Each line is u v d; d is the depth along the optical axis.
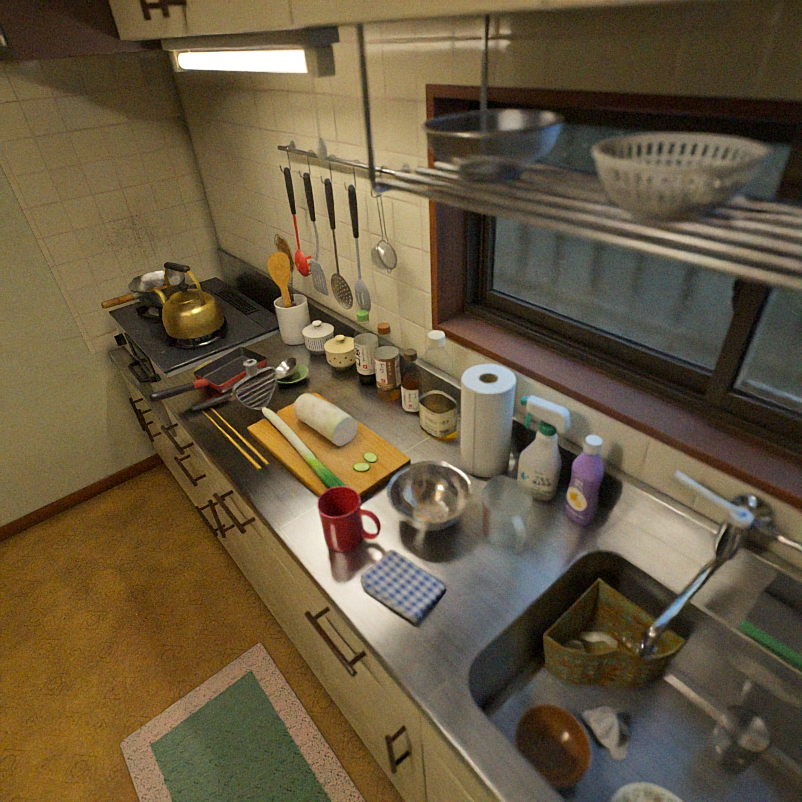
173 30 0.940
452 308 1.278
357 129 1.194
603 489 1.041
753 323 0.819
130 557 2.026
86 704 1.585
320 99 1.252
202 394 1.476
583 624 1.034
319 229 1.510
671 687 0.950
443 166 0.847
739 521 0.768
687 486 0.820
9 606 1.880
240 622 1.775
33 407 2.004
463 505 1.044
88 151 1.776
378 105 1.108
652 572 0.930
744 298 0.807
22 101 1.616
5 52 1.136
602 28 0.711
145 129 1.856
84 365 2.059
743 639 0.831
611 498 1.034
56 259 1.848
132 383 1.896
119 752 1.472
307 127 1.342
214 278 2.177
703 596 0.887
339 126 1.240
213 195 2.015
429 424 1.245
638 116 0.843
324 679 1.437
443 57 0.930
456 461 1.192
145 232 1.997
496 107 1.038
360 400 1.407
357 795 1.350
